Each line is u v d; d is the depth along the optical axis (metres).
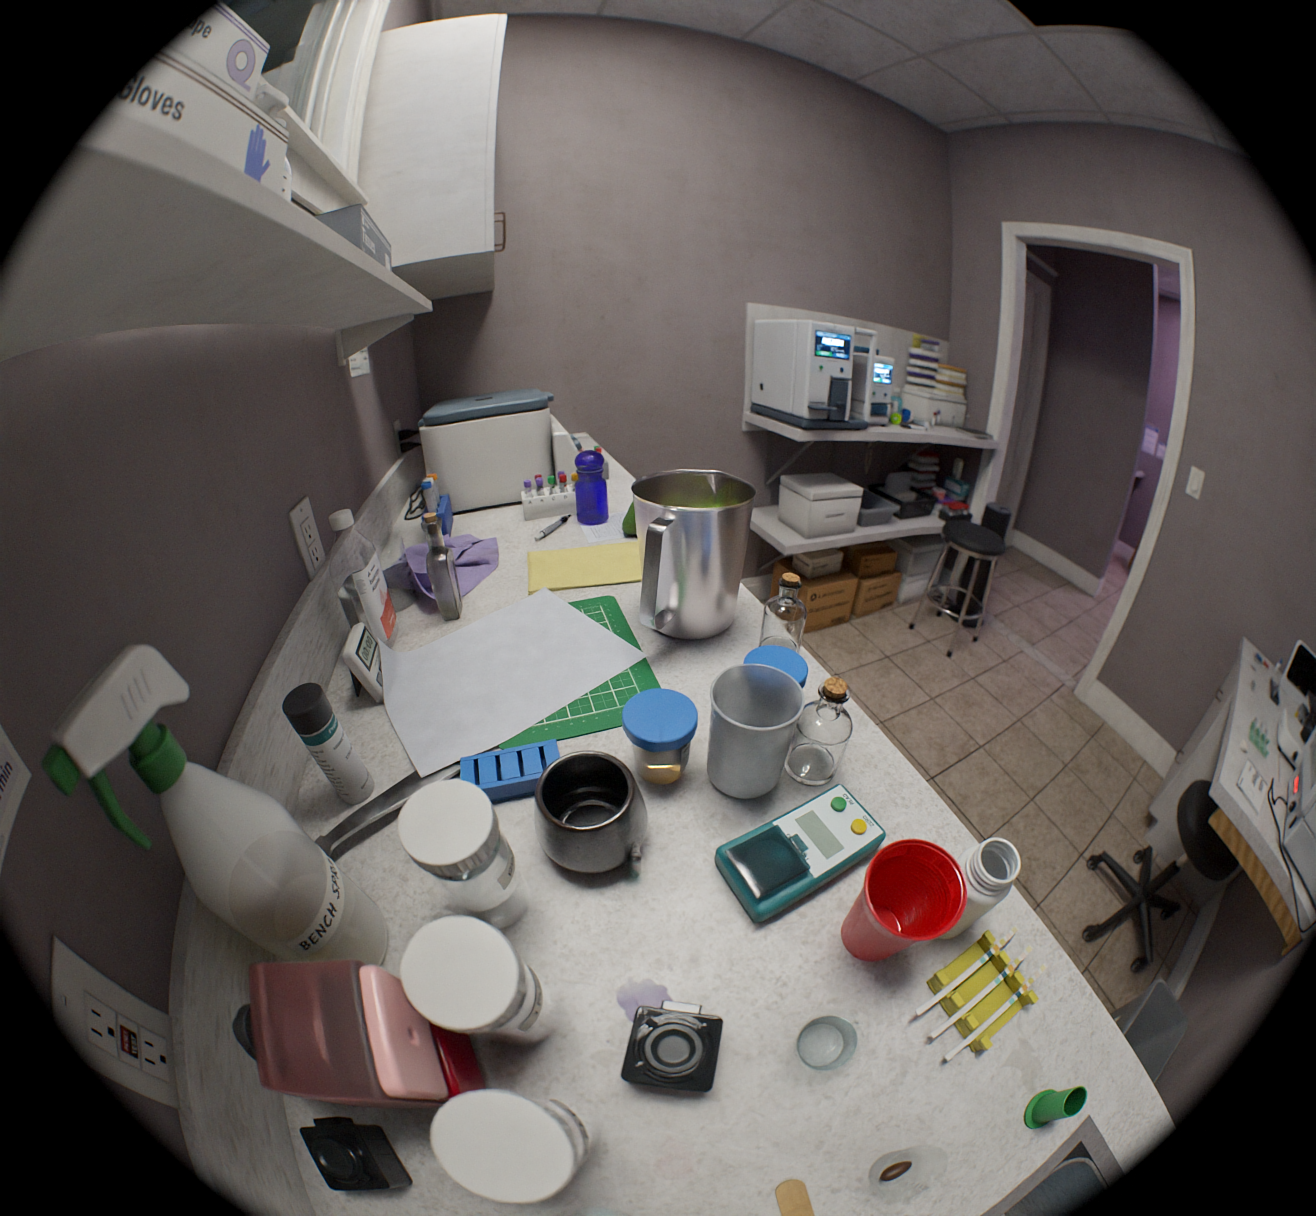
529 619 0.589
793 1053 0.180
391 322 0.613
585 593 0.651
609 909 0.279
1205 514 0.829
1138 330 1.445
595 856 0.278
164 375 0.181
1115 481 2.024
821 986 0.219
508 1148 0.077
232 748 0.251
